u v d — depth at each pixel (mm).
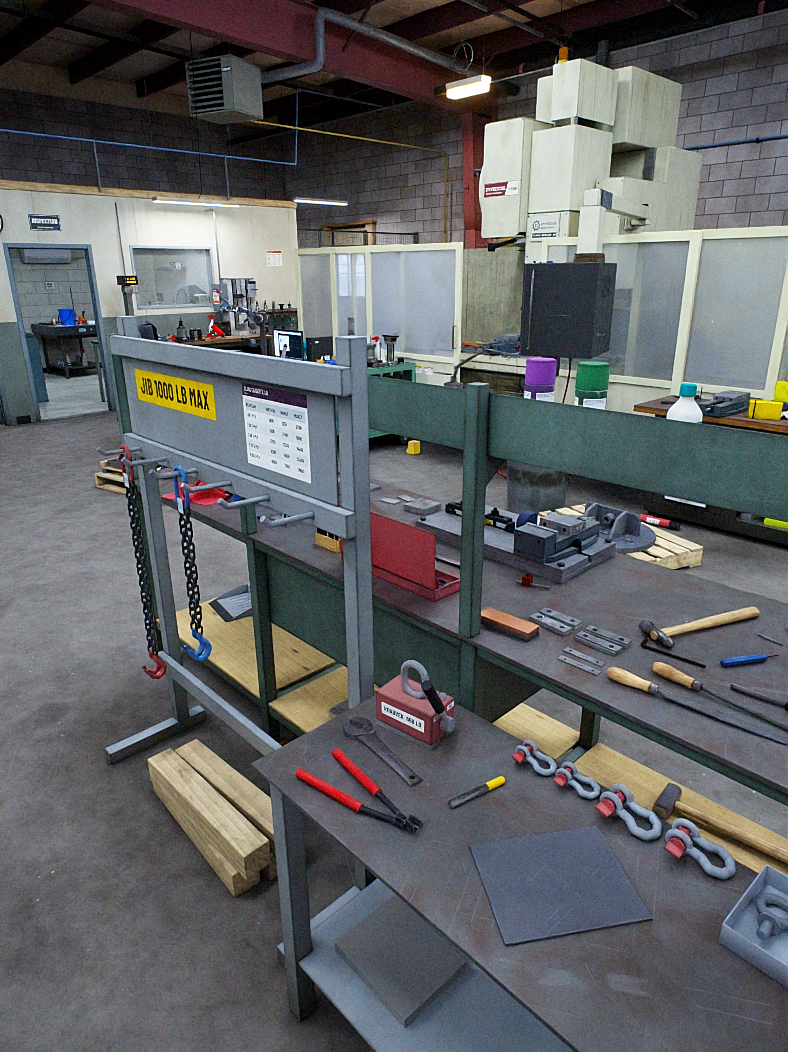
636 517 4316
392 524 1922
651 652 1620
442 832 1288
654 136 6851
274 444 1746
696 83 8962
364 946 1642
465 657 1734
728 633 1702
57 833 2283
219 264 9583
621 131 6528
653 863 1217
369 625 1713
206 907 2013
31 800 2428
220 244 9765
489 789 1383
